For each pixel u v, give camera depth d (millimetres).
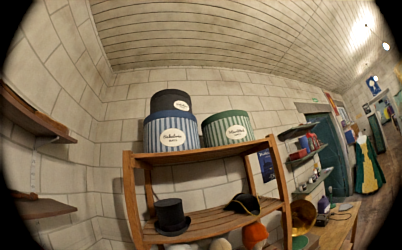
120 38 847
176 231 432
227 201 838
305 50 1246
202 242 640
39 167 187
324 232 434
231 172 956
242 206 568
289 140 1234
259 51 1321
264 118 1291
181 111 681
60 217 195
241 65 1547
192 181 869
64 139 304
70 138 329
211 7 780
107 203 621
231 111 732
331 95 2468
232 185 907
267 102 1423
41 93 237
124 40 886
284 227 452
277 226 756
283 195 531
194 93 1246
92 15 496
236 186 908
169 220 457
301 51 1273
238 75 1535
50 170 263
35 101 198
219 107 1227
